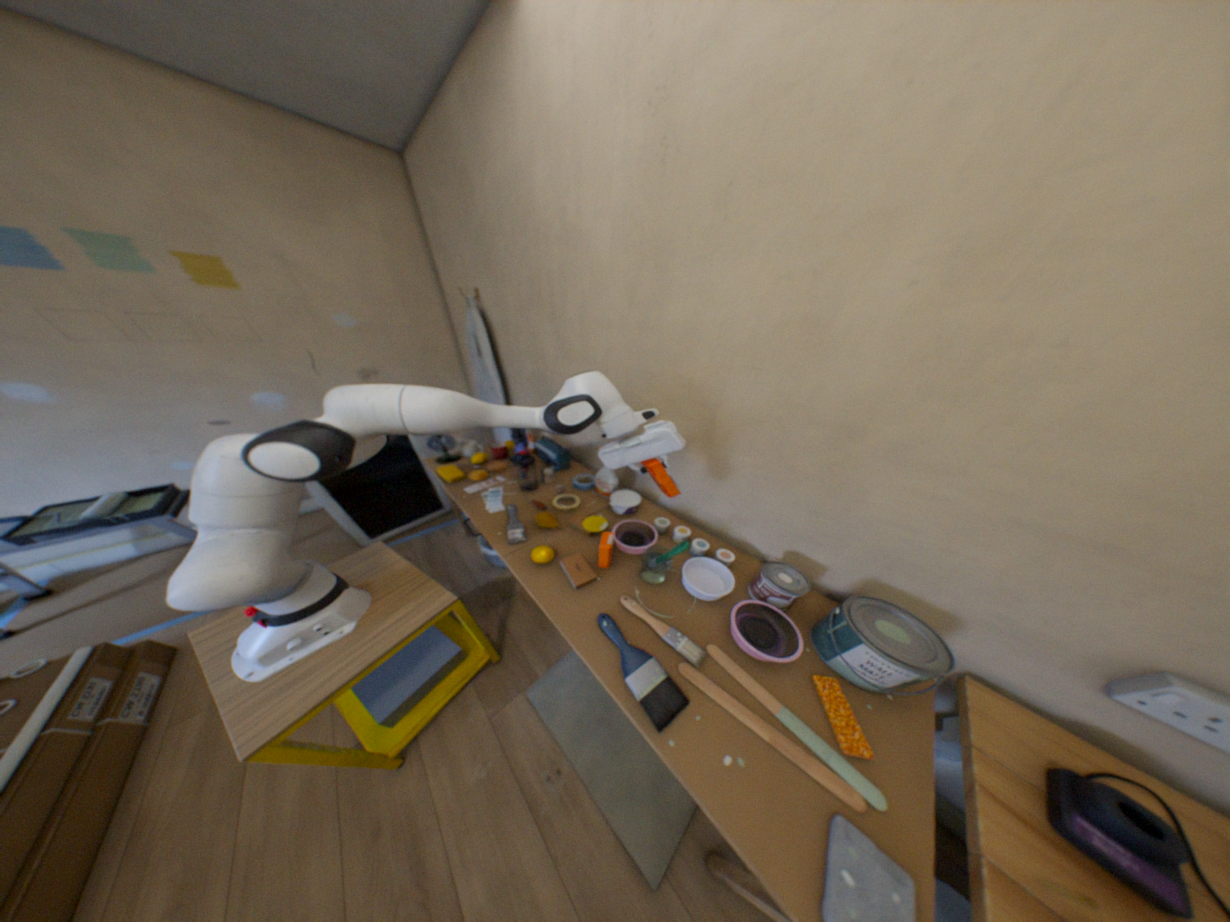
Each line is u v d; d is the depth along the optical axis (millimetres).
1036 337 355
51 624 1114
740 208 511
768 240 503
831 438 564
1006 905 325
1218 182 257
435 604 689
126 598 1228
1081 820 372
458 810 735
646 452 587
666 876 660
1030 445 394
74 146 893
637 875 659
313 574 551
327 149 1189
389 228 1422
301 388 1520
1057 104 290
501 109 800
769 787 397
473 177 1021
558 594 670
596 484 1073
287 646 547
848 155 399
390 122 1119
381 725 795
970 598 515
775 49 405
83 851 635
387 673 845
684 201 571
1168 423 319
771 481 697
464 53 809
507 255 1075
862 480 557
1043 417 377
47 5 745
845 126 391
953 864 694
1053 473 390
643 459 601
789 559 756
